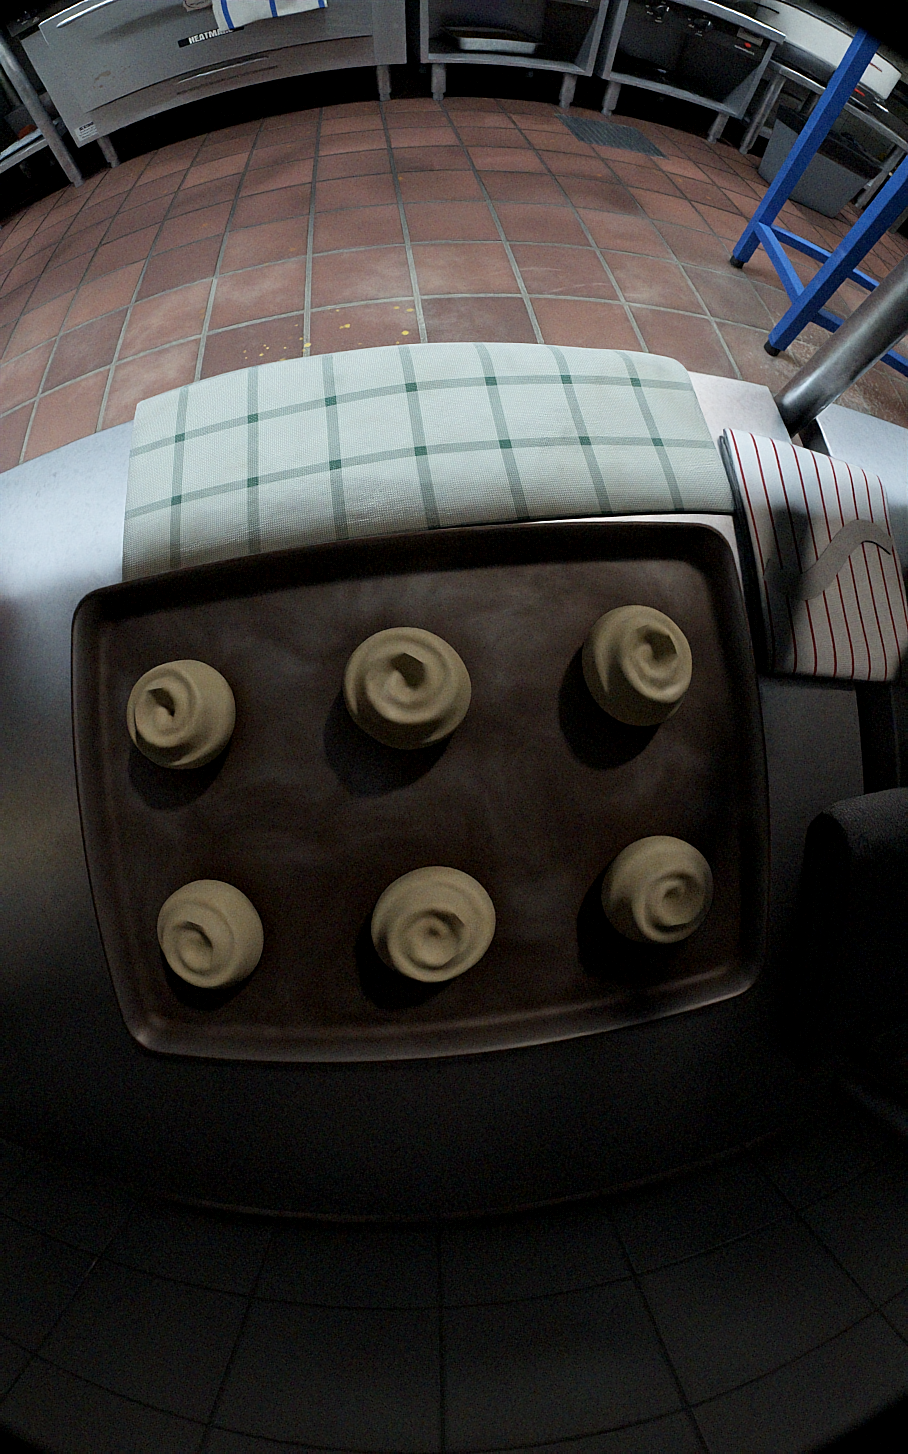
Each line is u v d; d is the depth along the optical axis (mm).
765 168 568
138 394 560
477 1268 254
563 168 591
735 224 587
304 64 423
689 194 592
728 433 315
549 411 324
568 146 599
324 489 321
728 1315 136
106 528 324
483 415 324
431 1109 303
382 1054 285
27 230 603
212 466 323
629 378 324
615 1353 136
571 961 307
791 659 304
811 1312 98
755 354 564
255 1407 90
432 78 532
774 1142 312
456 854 311
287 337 562
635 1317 167
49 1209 247
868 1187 192
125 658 317
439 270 569
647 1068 304
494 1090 304
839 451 328
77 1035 305
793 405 316
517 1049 282
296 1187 299
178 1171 298
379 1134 302
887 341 191
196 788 313
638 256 574
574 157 595
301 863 311
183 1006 306
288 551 296
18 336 574
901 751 315
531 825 312
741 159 616
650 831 311
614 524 297
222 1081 304
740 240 516
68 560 323
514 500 321
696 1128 300
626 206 584
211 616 318
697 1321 142
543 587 319
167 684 268
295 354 561
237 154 601
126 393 560
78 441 328
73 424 559
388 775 313
